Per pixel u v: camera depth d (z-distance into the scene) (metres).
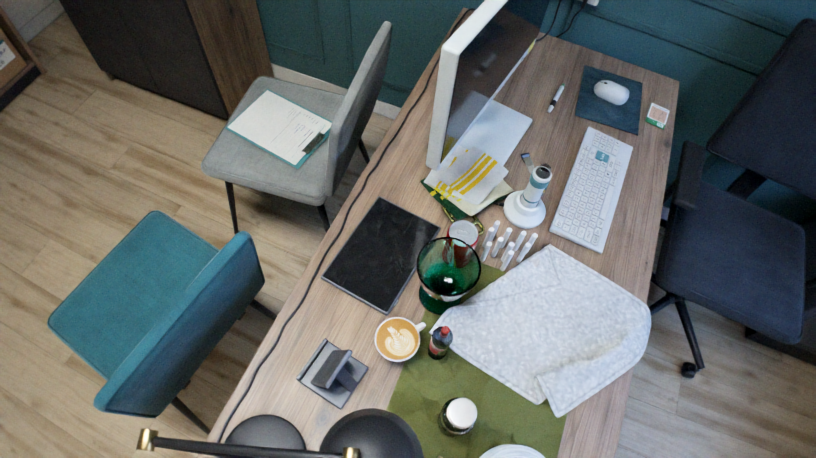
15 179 1.972
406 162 1.203
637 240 1.127
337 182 1.397
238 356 1.660
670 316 1.826
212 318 1.008
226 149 1.533
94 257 1.812
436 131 0.941
